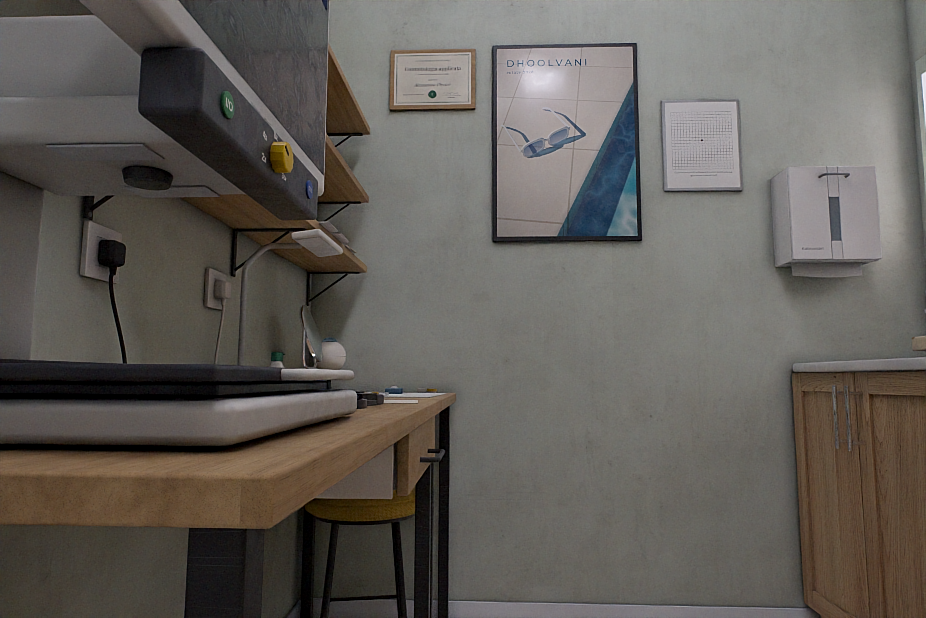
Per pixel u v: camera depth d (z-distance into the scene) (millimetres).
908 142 2069
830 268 1977
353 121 2007
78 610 916
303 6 764
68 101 546
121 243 965
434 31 2190
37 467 337
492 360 2052
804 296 2028
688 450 1991
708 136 2092
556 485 1998
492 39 2177
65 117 544
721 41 2138
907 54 2103
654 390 2017
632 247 2072
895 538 1486
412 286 2092
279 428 490
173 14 451
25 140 547
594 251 2077
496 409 2033
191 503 318
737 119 2094
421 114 2158
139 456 385
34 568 827
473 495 2006
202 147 528
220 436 401
